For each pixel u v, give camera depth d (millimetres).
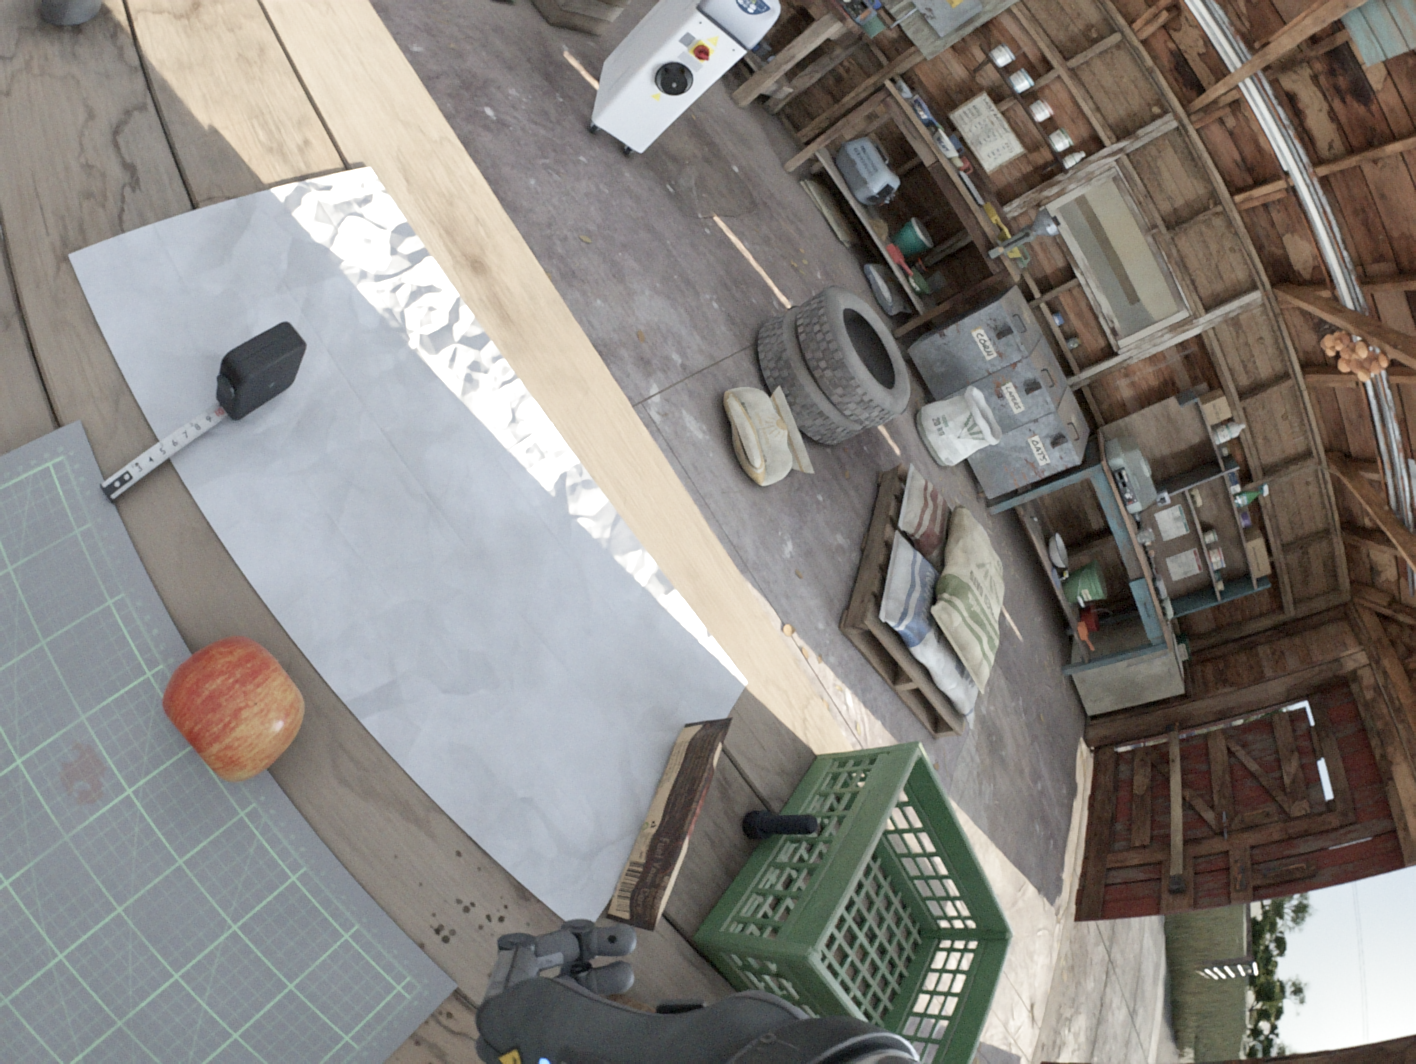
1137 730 3717
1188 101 2479
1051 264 3466
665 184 2393
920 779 577
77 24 277
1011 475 3539
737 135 3172
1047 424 3281
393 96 538
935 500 2571
